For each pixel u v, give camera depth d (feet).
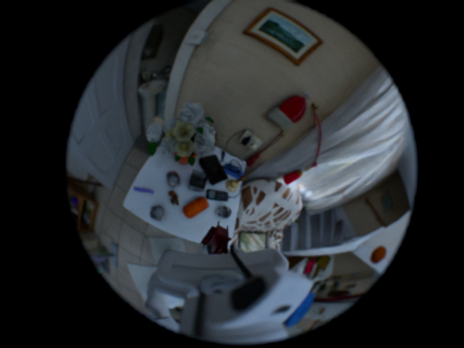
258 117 1.855
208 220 1.461
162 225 1.022
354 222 3.366
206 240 0.723
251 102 1.622
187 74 1.172
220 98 1.620
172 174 1.448
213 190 1.718
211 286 0.201
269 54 0.825
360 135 0.923
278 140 2.210
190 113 0.913
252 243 2.762
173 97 1.517
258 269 0.301
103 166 1.167
